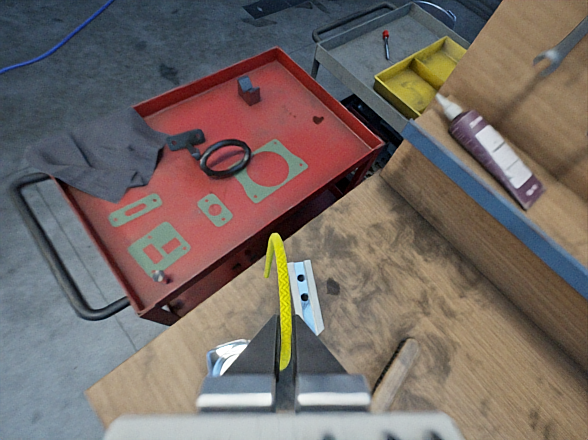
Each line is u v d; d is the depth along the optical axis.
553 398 0.512
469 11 2.797
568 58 0.323
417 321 0.537
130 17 2.080
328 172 0.760
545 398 0.510
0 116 1.588
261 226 0.668
